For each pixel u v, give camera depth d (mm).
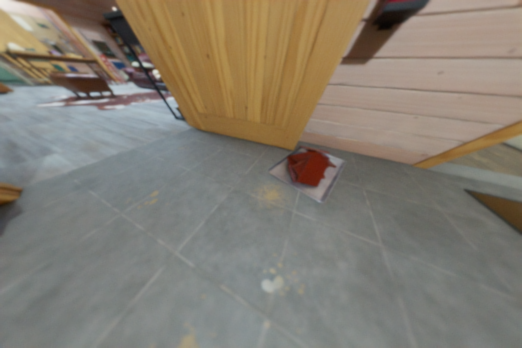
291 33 367
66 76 1528
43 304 241
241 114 708
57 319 227
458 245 365
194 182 527
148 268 291
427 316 250
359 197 499
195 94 714
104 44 3763
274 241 351
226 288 270
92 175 534
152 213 404
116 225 368
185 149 749
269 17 357
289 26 357
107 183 500
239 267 300
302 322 237
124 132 911
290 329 229
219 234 360
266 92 545
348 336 226
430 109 496
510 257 345
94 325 224
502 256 346
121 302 247
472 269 318
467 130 502
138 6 450
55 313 232
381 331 232
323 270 303
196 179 542
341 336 226
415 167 699
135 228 363
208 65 542
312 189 523
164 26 480
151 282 272
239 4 358
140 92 2553
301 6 320
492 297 277
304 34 359
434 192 542
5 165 561
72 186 480
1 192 403
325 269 304
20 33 2745
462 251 352
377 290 278
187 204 437
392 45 409
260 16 362
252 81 528
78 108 1379
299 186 533
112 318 231
